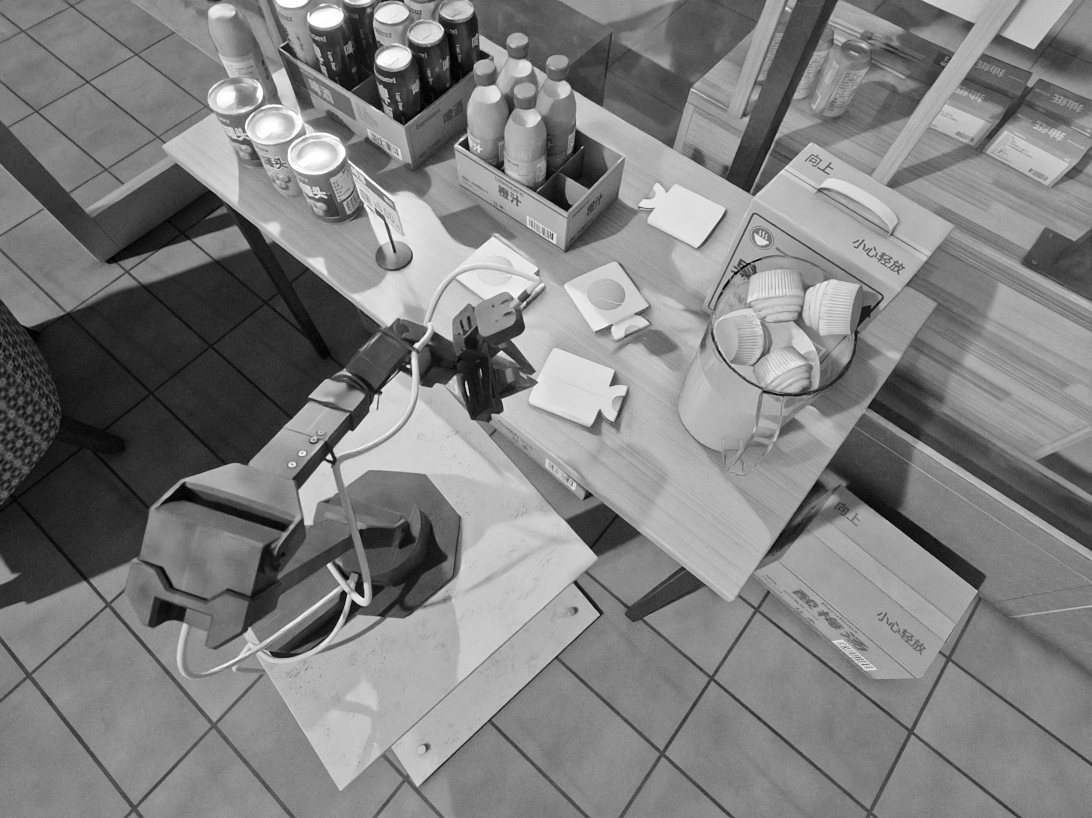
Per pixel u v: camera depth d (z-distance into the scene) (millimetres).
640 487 836
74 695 1386
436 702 783
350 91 1049
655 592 1129
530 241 1009
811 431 874
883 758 1359
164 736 1355
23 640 1432
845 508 1387
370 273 977
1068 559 1227
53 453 1622
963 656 1449
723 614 1478
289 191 1028
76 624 1448
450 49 1014
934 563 1339
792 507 827
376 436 933
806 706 1399
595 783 1329
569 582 847
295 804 1306
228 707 1380
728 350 713
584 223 994
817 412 887
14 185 1998
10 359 1252
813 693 1410
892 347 935
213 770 1329
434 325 938
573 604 1470
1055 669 1442
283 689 786
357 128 1083
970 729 1386
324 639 811
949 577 1327
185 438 1645
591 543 1544
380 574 771
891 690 1416
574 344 928
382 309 949
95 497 1575
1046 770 1357
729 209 1044
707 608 1483
